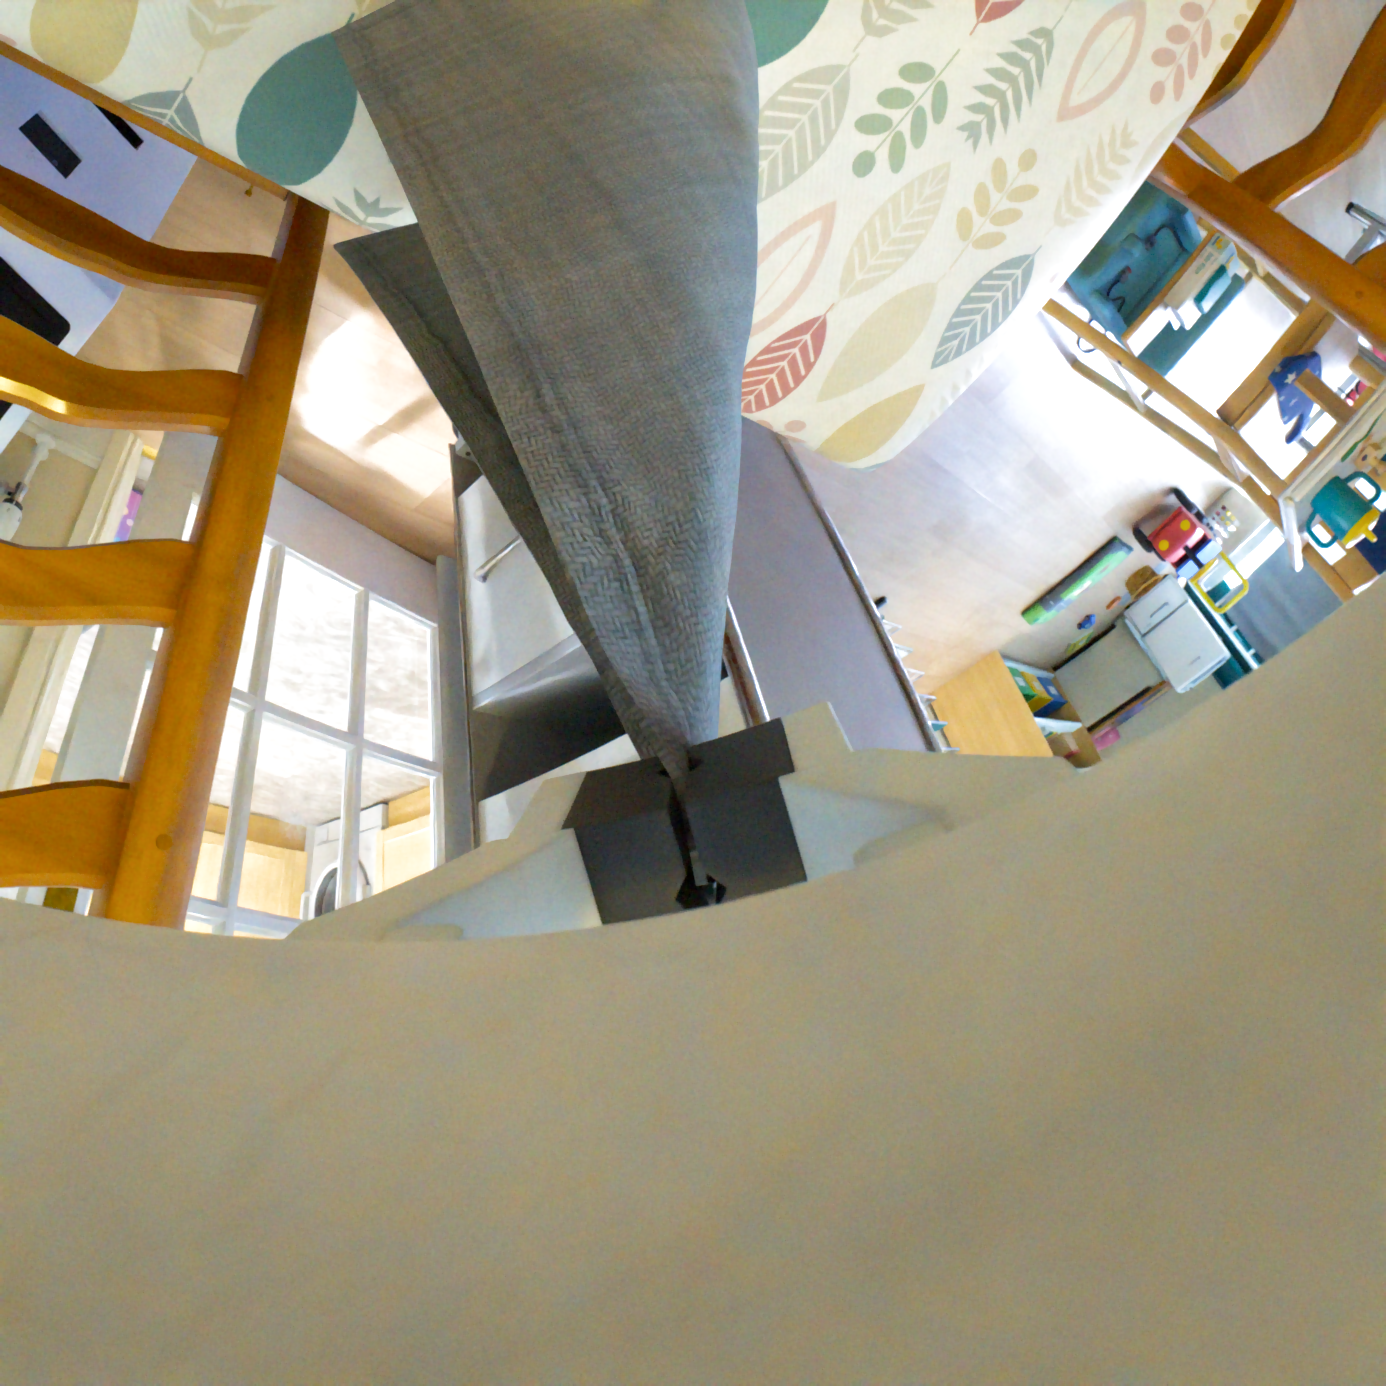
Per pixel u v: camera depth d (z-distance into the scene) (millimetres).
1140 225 998
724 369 96
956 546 1619
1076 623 2007
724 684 534
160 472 1231
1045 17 221
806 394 312
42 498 1205
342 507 1509
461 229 125
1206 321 911
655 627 66
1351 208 1004
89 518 1212
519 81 163
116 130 901
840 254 276
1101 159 245
